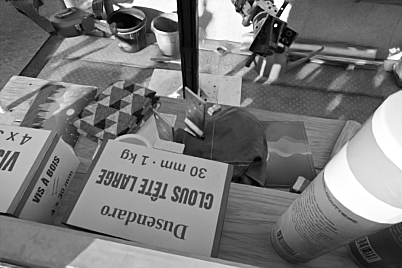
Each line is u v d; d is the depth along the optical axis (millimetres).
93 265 121
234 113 629
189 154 613
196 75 1025
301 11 1904
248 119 629
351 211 148
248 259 276
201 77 1307
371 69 2007
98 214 235
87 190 247
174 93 1219
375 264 248
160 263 122
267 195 315
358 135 133
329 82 1934
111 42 2207
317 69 2011
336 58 1907
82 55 2117
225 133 607
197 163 263
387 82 1930
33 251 125
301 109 1793
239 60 2073
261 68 1926
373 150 119
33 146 275
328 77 1962
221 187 248
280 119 690
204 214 234
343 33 1982
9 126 289
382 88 1897
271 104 1819
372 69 2008
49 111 708
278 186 585
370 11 1816
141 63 2061
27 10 436
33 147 274
